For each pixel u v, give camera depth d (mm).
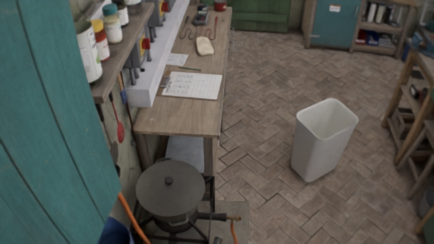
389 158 2569
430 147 2455
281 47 3746
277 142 2683
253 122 2843
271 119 2874
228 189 2353
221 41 2123
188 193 1330
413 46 2064
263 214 2215
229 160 2543
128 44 829
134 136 1525
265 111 2945
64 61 510
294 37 3926
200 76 1836
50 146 507
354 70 3474
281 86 3210
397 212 2192
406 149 2369
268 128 2795
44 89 471
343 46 3666
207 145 1591
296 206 2255
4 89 376
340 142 2191
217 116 1614
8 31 360
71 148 576
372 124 2860
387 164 2523
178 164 1445
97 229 716
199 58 1974
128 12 953
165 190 1330
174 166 1430
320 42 3660
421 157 2432
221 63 1939
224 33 2202
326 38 3615
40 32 430
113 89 1279
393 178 2419
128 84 1401
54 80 492
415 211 2188
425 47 2063
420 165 2517
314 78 3330
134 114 1593
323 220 2168
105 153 722
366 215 2186
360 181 2404
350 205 2252
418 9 3655
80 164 616
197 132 1536
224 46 2078
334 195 2317
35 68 437
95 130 661
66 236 579
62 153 547
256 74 3340
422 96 2378
